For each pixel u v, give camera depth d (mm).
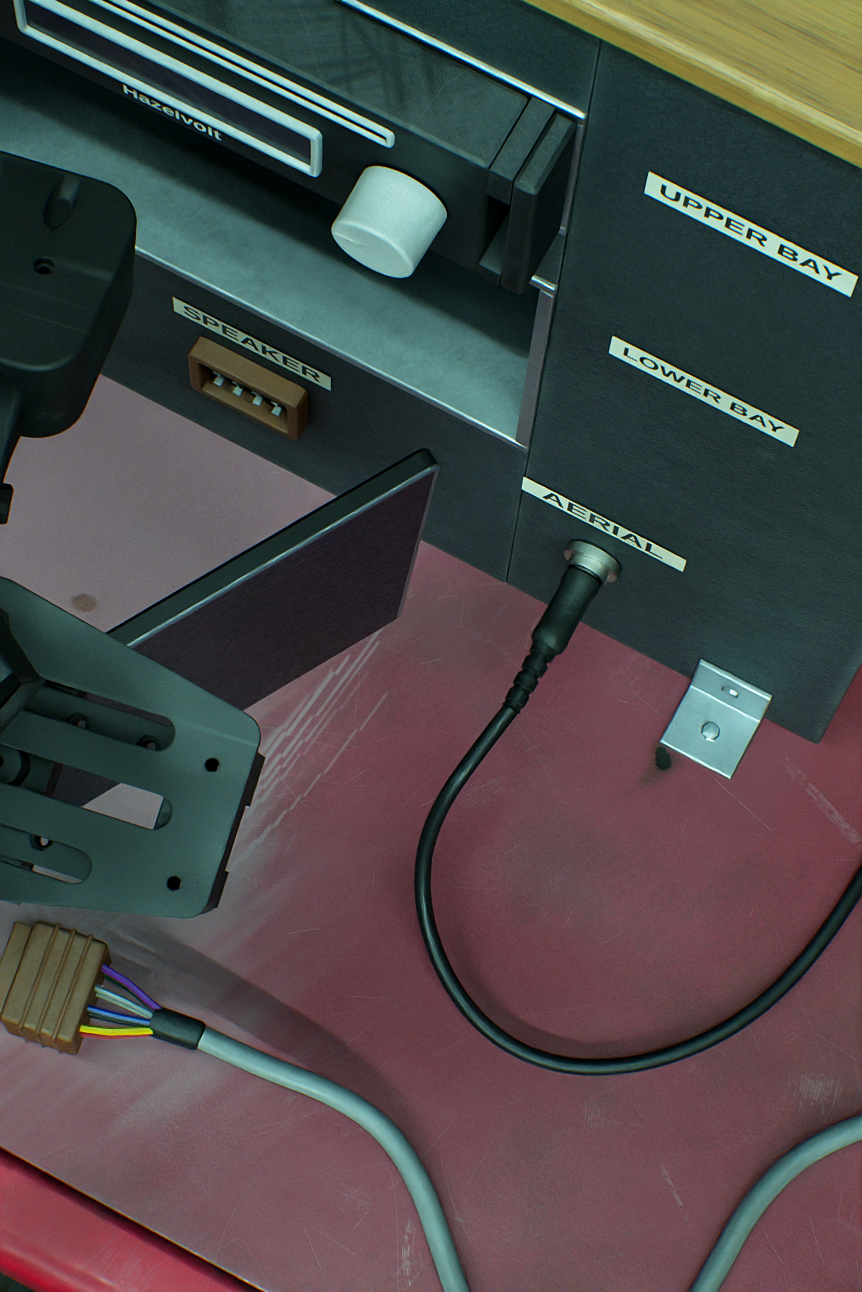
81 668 663
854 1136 956
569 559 944
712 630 953
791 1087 966
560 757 993
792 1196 957
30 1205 949
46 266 643
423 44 711
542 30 681
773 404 791
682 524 891
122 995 952
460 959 974
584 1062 962
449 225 738
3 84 921
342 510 764
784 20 655
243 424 998
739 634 944
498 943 976
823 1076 968
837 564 860
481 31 695
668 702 999
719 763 992
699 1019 971
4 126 918
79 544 1007
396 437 942
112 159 916
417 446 940
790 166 680
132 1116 957
